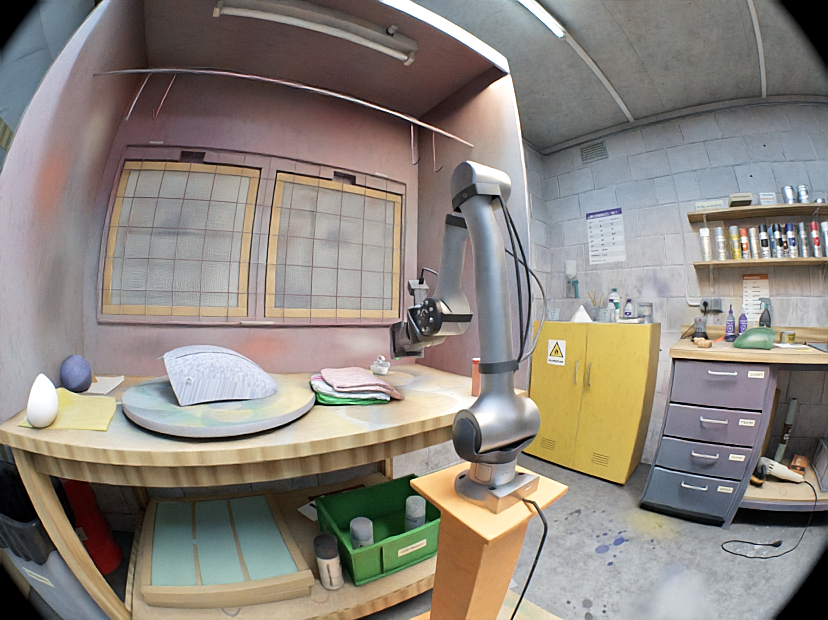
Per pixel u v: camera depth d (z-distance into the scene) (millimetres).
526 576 776
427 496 363
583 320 1678
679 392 944
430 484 390
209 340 782
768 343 618
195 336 757
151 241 673
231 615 365
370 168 1085
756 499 450
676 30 560
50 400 216
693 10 359
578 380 1613
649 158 1460
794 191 546
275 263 905
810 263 495
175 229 717
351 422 538
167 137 657
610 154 1717
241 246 841
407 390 787
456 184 411
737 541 400
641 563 635
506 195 407
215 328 793
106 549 409
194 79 669
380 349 1114
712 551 460
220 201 780
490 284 380
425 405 658
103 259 573
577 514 1123
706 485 709
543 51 1108
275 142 876
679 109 1155
